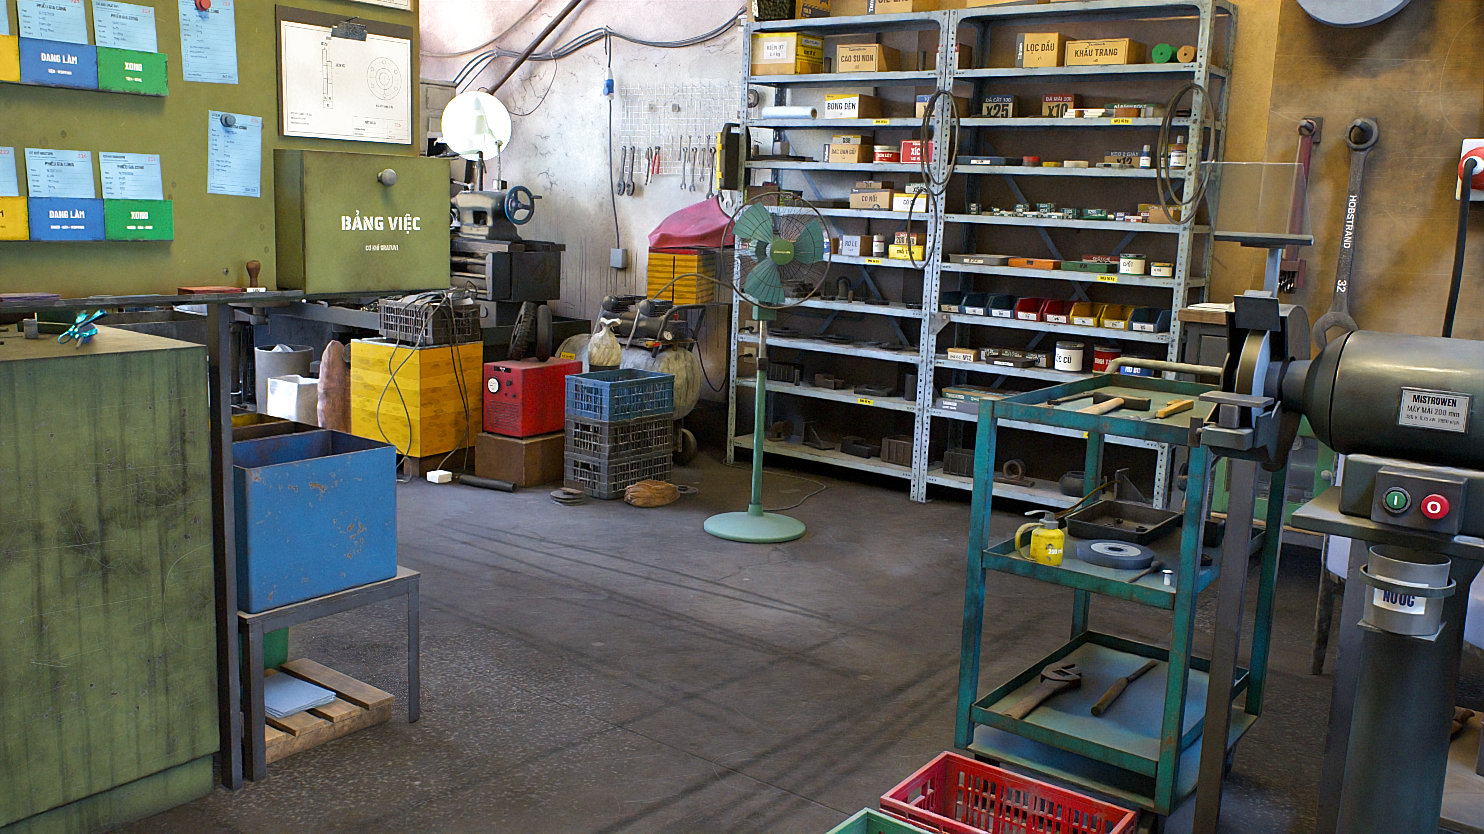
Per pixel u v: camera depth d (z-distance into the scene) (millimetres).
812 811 2519
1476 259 1906
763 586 3962
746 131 5534
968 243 5206
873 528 4720
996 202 5155
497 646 3352
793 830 2440
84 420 2181
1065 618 3771
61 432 2153
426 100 6744
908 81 5298
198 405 2346
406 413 5187
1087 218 4656
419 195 2539
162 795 2405
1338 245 2020
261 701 2535
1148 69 4401
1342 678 2161
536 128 6713
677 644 3421
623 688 3103
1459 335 1931
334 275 2405
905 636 3558
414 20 2590
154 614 2332
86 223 2095
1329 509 1730
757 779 2647
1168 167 4521
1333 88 1999
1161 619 3799
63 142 2071
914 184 5083
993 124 4776
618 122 6355
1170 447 4529
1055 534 2449
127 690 2310
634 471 5369
